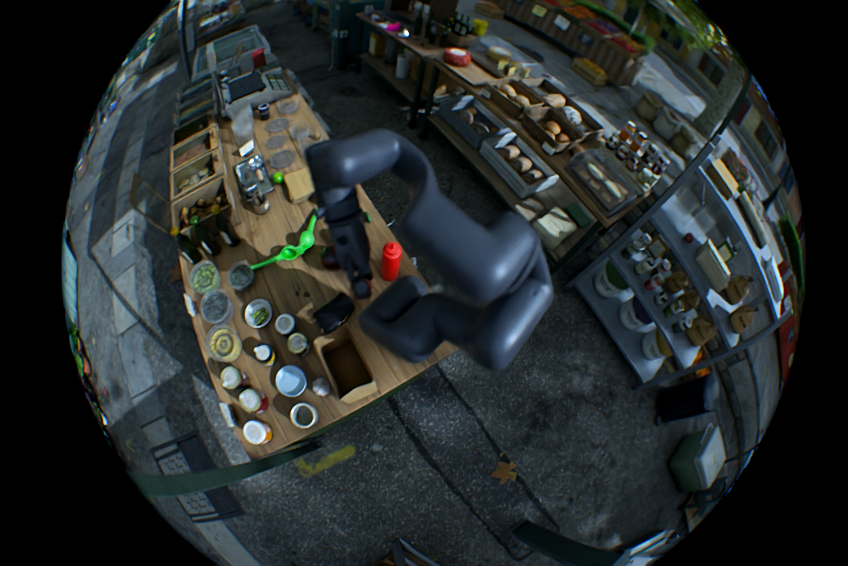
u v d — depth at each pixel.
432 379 1.729
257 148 1.220
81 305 1.235
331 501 1.286
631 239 1.770
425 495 1.396
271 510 1.165
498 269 0.394
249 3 4.209
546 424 1.688
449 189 2.413
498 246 0.405
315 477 1.340
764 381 1.519
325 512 1.243
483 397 1.723
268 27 3.757
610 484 1.505
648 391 1.876
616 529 1.304
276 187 1.135
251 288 0.932
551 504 1.427
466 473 1.490
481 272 0.393
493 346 0.438
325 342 0.774
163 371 1.372
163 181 2.010
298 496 1.258
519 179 2.063
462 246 0.397
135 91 2.726
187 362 1.456
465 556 1.208
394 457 1.481
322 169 0.440
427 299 0.625
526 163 2.229
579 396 1.801
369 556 1.136
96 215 1.663
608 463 1.585
